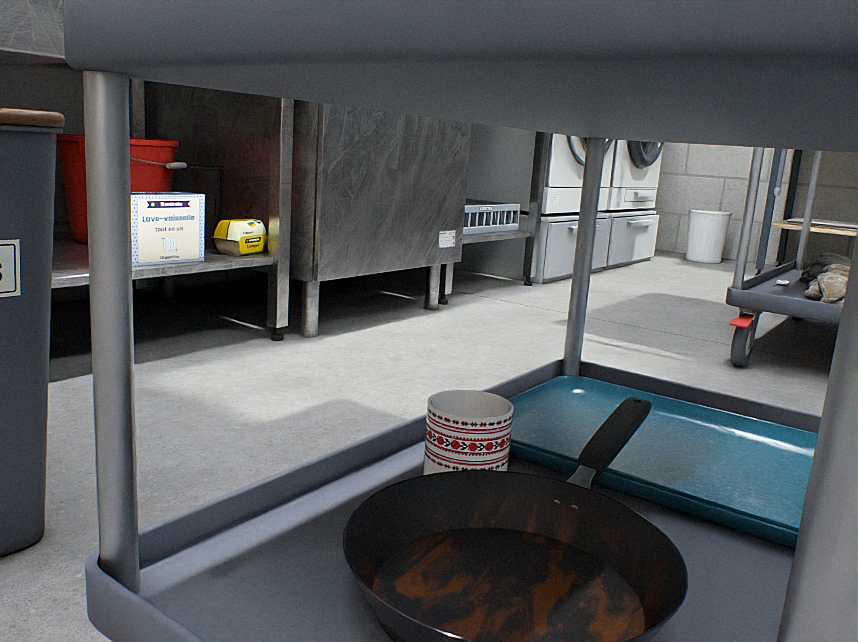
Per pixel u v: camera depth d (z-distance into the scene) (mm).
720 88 296
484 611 514
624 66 251
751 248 4122
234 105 1890
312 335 1900
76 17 404
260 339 1843
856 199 3790
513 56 257
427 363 1735
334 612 507
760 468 782
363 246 1920
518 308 2438
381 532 576
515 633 492
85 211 1755
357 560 522
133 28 376
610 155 3291
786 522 663
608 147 3141
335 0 297
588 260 1031
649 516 678
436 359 1774
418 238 2108
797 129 513
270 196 1769
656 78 279
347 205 1843
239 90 516
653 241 3874
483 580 551
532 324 2217
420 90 412
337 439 1251
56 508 959
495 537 615
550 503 628
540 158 2767
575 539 610
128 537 494
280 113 1711
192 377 1518
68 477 1046
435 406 710
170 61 365
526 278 2885
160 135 2085
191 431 1241
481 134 3014
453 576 554
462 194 2249
